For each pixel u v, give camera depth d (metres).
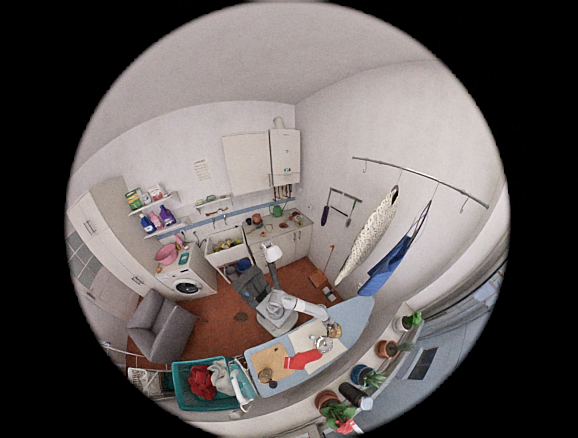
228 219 1.587
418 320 0.276
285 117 1.177
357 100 0.510
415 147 0.357
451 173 0.221
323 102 0.764
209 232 1.527
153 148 0.643
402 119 0.342
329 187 1.170
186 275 1.079
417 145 0.341
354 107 0.563
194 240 1.453
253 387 0.260
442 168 0.260
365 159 0.439
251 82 0.559
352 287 1.198
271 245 0.583
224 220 1.442
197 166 1.036
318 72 0.450
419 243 0.477
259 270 0.724
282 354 0.450
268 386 0.278
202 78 0.342
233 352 0.843
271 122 1.151
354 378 0.232
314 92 0.767
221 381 0.323
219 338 0.960
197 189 1.167
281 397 0.252
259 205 1.723
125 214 0.581
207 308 1.287
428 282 0.387
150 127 0.505
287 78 0.550
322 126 0.923
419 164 0.375
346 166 0.883
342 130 0.760
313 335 0.514
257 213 1.689
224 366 0.481
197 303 1.319
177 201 1.034
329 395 0.173
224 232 1.602
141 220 0.780
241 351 0.870
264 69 0.419
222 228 1.608
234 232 1.688
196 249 1.393
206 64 0.233
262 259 1.571
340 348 0.447
